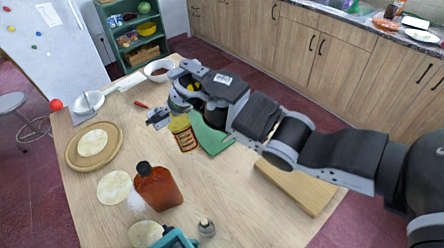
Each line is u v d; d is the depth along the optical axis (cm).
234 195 58.5
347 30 131.8
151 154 68.4
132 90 92.9
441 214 13.6
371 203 127.9
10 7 113.9
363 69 137.4
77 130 76.1
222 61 252.4
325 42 150.6
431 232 13.5
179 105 42.0
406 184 17.8
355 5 137.8
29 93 223.1
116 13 212.3
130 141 72.2
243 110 31.6
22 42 125.7
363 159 21.2
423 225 14.4
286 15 164.2
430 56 100.6
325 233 117.0
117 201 56.2
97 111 83.6
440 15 123.5
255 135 30.5
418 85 112.4
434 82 104.9
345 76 152.3
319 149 28.6
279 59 197.9
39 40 131.5
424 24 120.2
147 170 40.6
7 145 165.4
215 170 64.3
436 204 14.1
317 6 139.9
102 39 214.8
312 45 161.2
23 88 231.4
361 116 158.0
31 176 143.0
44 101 210.7
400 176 21.7
